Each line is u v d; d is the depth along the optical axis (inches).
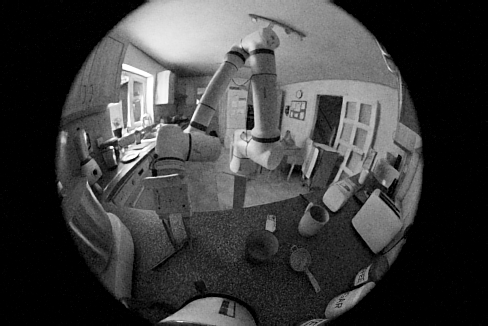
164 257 7.53
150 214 12.33
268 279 6.84
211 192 68.05
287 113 128.69
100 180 13.70
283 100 134.66
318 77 65.37
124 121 96.57
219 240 11.29
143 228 9.83
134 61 23.95
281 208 16.58
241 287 6.10
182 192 10.68
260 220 14.48
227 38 36.17
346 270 4.31
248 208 16.50
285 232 12.47
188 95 117.73
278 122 140.09
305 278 5.99
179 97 103.43
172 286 4.64
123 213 10.27
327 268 6.11
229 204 60.49
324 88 67.76
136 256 5.83
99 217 3.34
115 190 14.49
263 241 10.04
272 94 16.27
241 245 10.91
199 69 86.57
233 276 7.27
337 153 58.26
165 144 10.60
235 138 28.34
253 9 12.33
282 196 68.38
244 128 130.31
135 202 21.06
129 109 41.42
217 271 7.64
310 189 71.14
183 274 6.44
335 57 26.40
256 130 21.11
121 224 6.63
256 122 20.41
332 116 131.86
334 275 4.69
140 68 32.46
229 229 12.91
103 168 18.39
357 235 8.42
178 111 123.61
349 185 14.20
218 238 11.53
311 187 77.22
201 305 2.31
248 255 7.46
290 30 21.12
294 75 81.39
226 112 124.28
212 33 30.05
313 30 15.23
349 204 15.46
